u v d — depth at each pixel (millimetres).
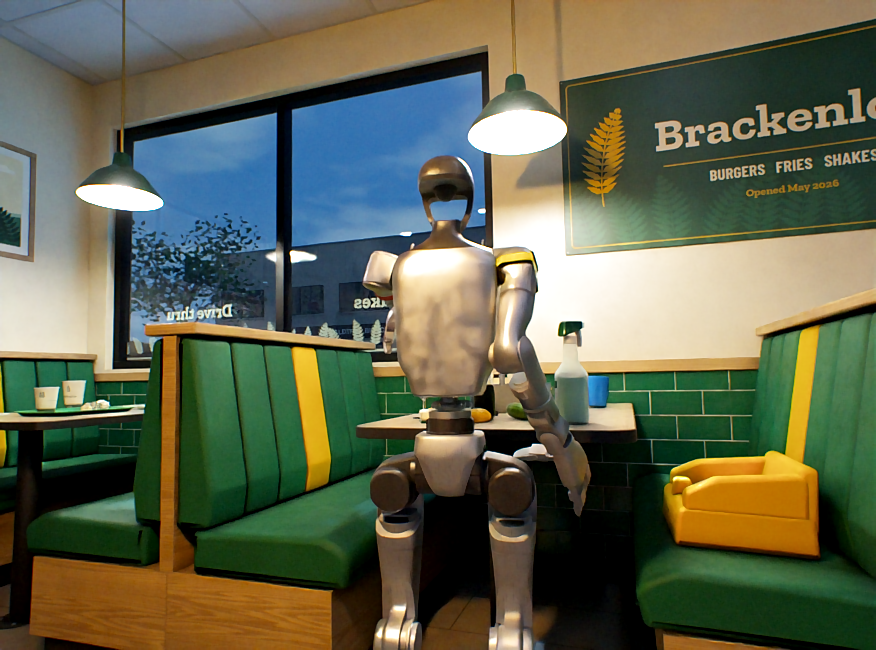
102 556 1642
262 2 2721
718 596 1101
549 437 1040
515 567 1049
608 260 2371
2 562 2377
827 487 1288
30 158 3087
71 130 3324
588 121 2428
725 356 2198
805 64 2161
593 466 2334
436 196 1118
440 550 2178
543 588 2244
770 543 1227
